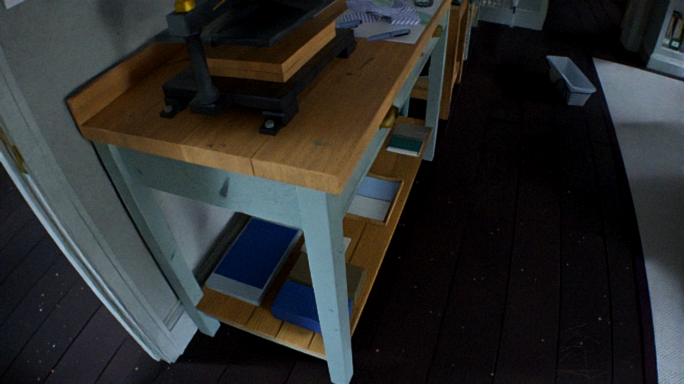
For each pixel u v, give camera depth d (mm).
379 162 1700
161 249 1009
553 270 1511
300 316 1112
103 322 1385
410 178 1620
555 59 2636
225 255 1321
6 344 1284
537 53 3035
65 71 699
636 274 1463
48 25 627
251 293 1211
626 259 1526
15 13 550
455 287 1479
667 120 2322
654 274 1453
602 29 3604
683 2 2478
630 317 1330
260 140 654
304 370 1264
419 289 1478
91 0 702
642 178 1890
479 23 3529
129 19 818
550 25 3576
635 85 2676
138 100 788
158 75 873
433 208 1779
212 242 1395
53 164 709
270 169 620
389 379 1235
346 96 749
